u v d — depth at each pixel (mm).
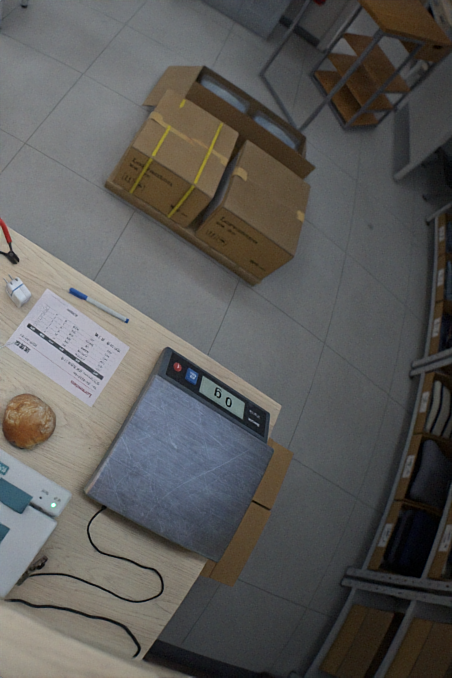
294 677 1213
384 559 1329
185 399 806
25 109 2269
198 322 1916
